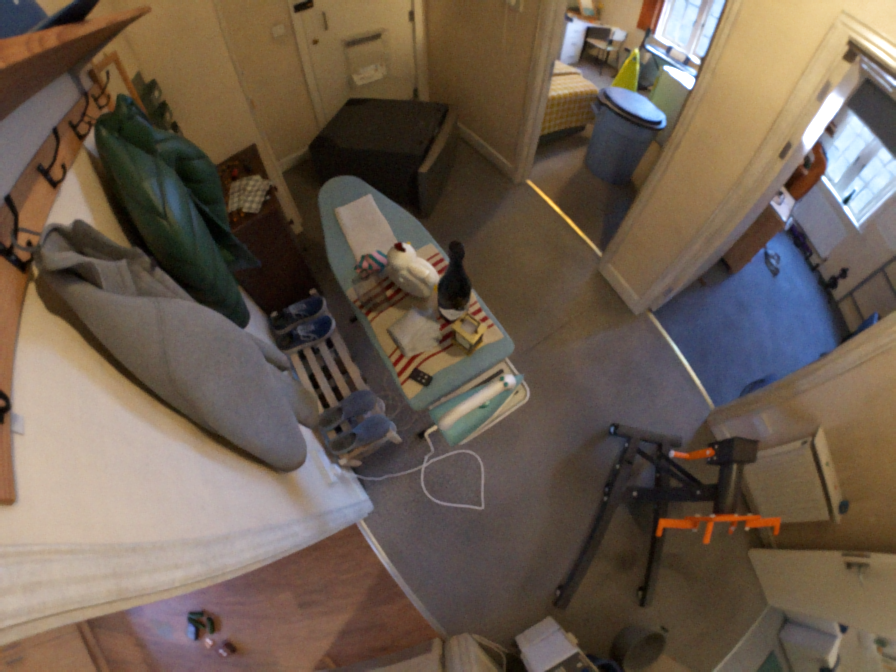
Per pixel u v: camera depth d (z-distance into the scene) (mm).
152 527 276
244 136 1383
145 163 432
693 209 1214
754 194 931
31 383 159
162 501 332
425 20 1899
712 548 1330
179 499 376
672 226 1387
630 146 2023
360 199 1194
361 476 1513
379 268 1055
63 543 113
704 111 860
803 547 852
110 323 297
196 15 646
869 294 1481
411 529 1510
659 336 1908
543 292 2022
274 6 1229
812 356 1813
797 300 2054
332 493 1156
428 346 960
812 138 653
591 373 1823
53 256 180
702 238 1235
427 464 1636
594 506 1531
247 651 1095
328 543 1464
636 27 2784
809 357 1811
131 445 329
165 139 523
